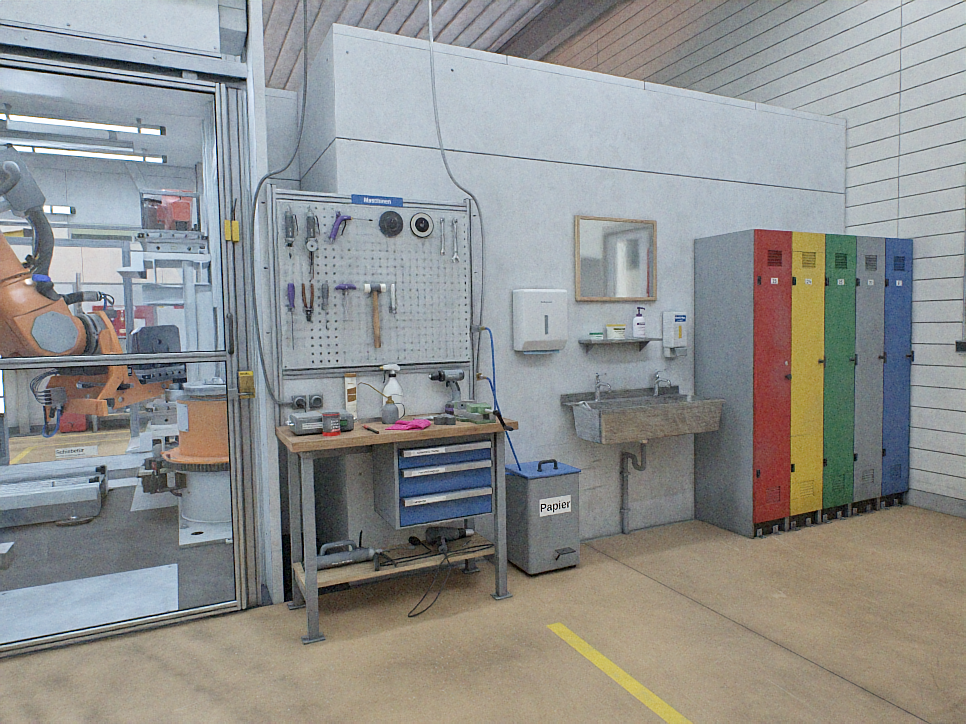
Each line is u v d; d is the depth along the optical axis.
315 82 3.503
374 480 3.131
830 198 4.732
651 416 3.569
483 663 2.490
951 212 4.159
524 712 2.171
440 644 2.645
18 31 2.506
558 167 3.697
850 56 4.727
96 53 2.622
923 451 4.378
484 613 2.921
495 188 3.526
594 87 3.782
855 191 4.735
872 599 2.989
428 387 3.317
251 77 2.974
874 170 4.601
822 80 4.935
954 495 4.213
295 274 2.975
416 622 2.845
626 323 3.958
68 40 2.579
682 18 6.233
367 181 3.212
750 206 4.379
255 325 2.964
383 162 3.244
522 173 3.596
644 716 2.137
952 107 4.129
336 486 3.448
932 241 4.270
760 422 3.798
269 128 3.941
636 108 3.923
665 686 2.310
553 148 3.677
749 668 2.418
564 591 3.144
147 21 2.763
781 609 2.904
